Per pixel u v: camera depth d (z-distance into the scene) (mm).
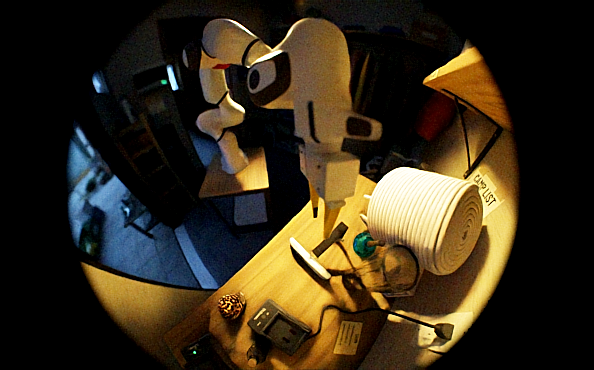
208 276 871
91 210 713
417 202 167
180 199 1279
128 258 732
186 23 585
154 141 700
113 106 439
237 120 583
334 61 113
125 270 630
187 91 2473
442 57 419
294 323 193
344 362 134
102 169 1537
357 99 1020
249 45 201
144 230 899
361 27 639
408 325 131
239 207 1125
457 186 114
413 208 170
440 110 321
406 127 841
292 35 113
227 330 185
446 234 106
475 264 83
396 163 814
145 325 116
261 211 1111
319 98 136
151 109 887
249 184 712
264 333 174
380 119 943
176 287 393
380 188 273
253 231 1092
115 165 459
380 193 265
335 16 798
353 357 140
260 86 160
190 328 163
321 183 170
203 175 1748
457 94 123
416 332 98
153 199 825
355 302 245
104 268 113
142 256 814
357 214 440
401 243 186
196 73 2358
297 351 164
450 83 98
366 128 130
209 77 365
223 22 154
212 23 156
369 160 1087
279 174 1810
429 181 167
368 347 153
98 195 1181
